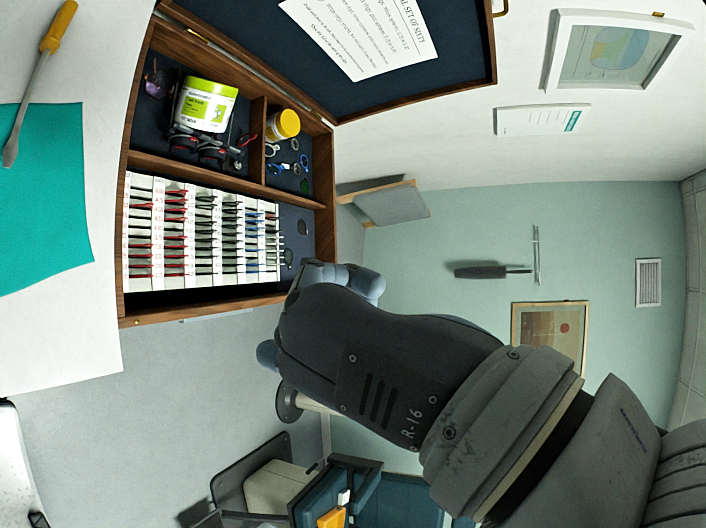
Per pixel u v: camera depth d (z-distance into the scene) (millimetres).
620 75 560
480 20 468
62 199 242
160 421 1191
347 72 636
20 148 191
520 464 65
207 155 490
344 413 120
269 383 1921
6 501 395
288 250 765
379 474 1441
